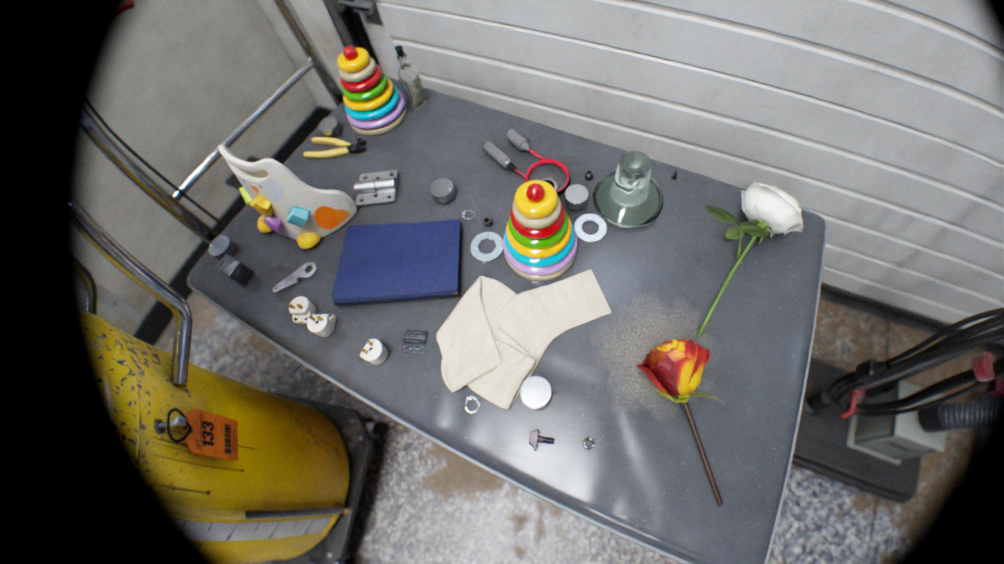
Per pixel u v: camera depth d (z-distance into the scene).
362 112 0.793
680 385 0.509
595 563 0.856
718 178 0.991
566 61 0.882
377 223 0.717
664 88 0.845
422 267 0.646
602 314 0.621
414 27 0.959
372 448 0.905
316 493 0.714
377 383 0.575
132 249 0.999
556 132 0.825
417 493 0.936
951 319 1.055
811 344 0.607
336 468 0.799
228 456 0.487
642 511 0.488
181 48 0.981
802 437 0.923
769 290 0.637
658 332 0.607
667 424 0.541
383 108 0.799
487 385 0.568
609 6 0.745
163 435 0.409
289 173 0.593
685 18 0.711
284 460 0.639
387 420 1.025
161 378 0.453
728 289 0.640
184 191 0.669
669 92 0.849
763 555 0.457
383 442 0.997
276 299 0.644
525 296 0.635
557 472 0.514
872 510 0.874
